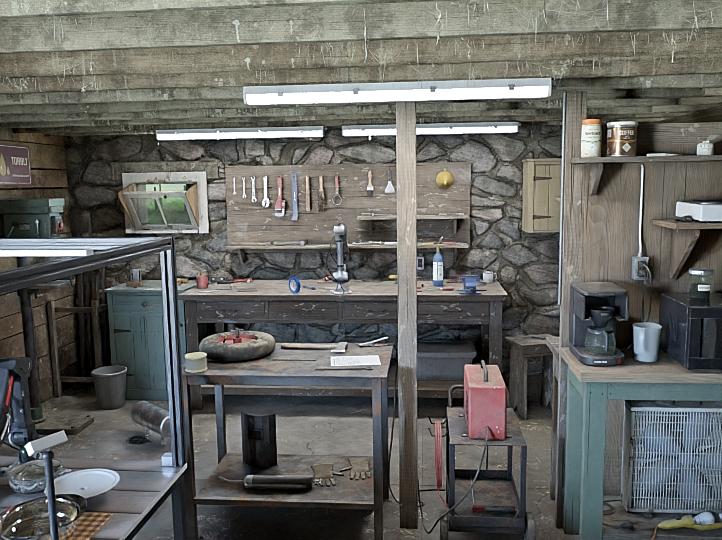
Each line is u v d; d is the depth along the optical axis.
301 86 2.640
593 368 2.763
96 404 5.184
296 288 4.822
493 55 2.187
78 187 5.604
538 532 3.215
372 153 5.338
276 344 3.538
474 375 3.129
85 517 2.010
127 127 4.767
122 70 2.304
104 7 1.487
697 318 2.655
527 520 3.002
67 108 3.565
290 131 4.653
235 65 2.265
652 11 1.750
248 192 5.443
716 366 2.673
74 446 4.359
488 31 1.796
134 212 5.461
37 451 1.568
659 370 2.720
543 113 4.111
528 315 5.425
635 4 1.751
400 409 3.186
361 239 5.413
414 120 2.996
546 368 4.907
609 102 3.686
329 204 5.397
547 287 5.373
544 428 4.546
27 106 3.584
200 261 5.607
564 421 3.169
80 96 3.145
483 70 2.574
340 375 2.957
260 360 3.226
